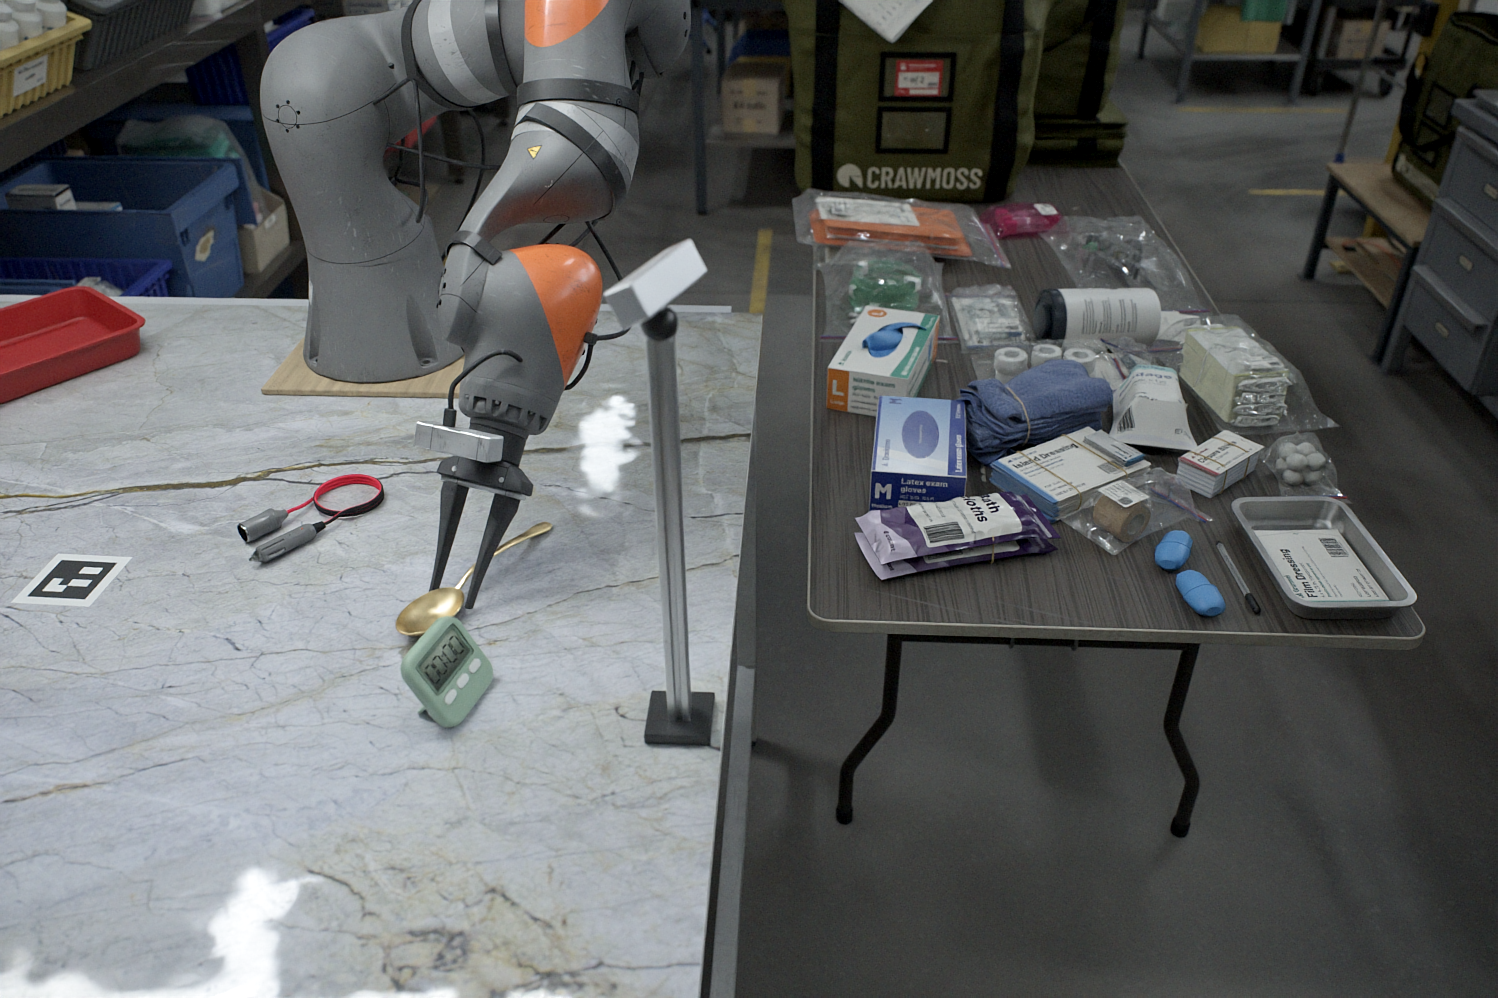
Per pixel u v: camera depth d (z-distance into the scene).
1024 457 1.706
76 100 2.364
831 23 2.478
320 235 1.537
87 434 1.527
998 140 2.578
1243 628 1.442
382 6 4.306
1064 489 1.635
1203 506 1.663
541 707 1.102
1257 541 1.533
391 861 0.955
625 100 1.252
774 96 4.532
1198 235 4.496
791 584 2.718
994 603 1.486
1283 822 2.128
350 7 4.315
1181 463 1.692
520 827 0.984
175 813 0.999
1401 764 2.243
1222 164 5.192
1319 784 2.202
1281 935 1.932
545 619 1.209
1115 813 2.148
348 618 1.213
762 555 2.812
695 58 4.379
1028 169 2.885
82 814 0.999
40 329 1.772
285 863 0.955
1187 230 4.540
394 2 4.361
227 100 3.455
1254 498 1.616
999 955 1.905
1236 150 5.354
